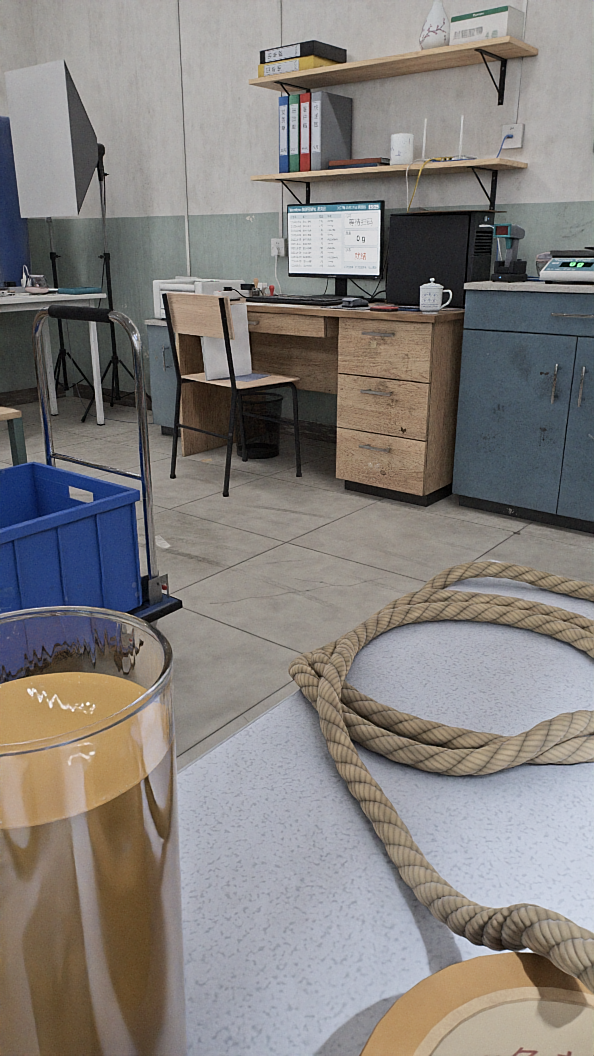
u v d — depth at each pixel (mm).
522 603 501
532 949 204
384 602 2301
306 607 2271
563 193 3119
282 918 280
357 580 2453
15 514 2039
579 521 2864
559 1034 201
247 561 2603
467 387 2943
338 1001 249
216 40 3945
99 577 1796
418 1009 194
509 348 2802
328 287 3922
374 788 329
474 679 434
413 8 3293
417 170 3249
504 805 336
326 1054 233
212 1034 239
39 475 2040
